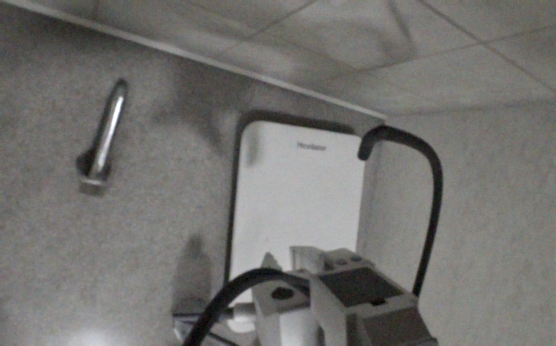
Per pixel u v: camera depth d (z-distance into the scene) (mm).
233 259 329
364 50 240
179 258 318
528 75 239
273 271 150
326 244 392
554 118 292
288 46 254
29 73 245
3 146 241
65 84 258
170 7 215
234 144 338
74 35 258
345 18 196
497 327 310
